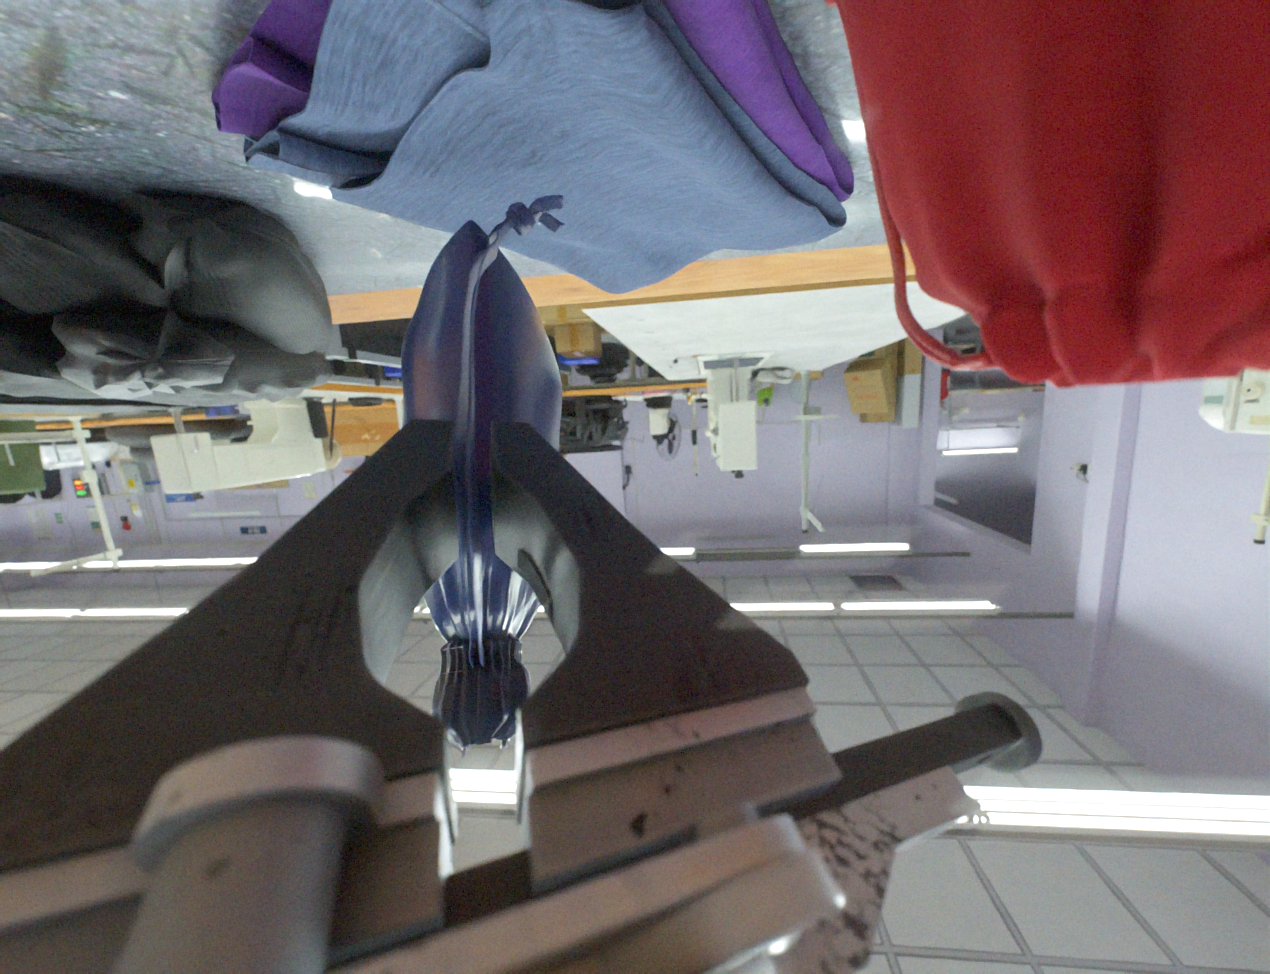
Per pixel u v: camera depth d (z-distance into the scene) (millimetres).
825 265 425
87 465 1990
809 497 6588
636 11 115
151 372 252
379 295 441
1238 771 2464
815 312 634
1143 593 2974
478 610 107
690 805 54
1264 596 2318
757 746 62
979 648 4519
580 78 149
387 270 369
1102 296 51
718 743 61
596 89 151
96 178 220
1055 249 51
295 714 51
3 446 1841
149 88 166
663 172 205
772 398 6393
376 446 2689
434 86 164
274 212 263
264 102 169
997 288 62
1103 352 53
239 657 54
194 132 191
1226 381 1340
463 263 125
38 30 141
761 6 139
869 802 64
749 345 922
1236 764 2472
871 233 347
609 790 54
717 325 690
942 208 64
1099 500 3168
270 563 65
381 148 190
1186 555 2695
